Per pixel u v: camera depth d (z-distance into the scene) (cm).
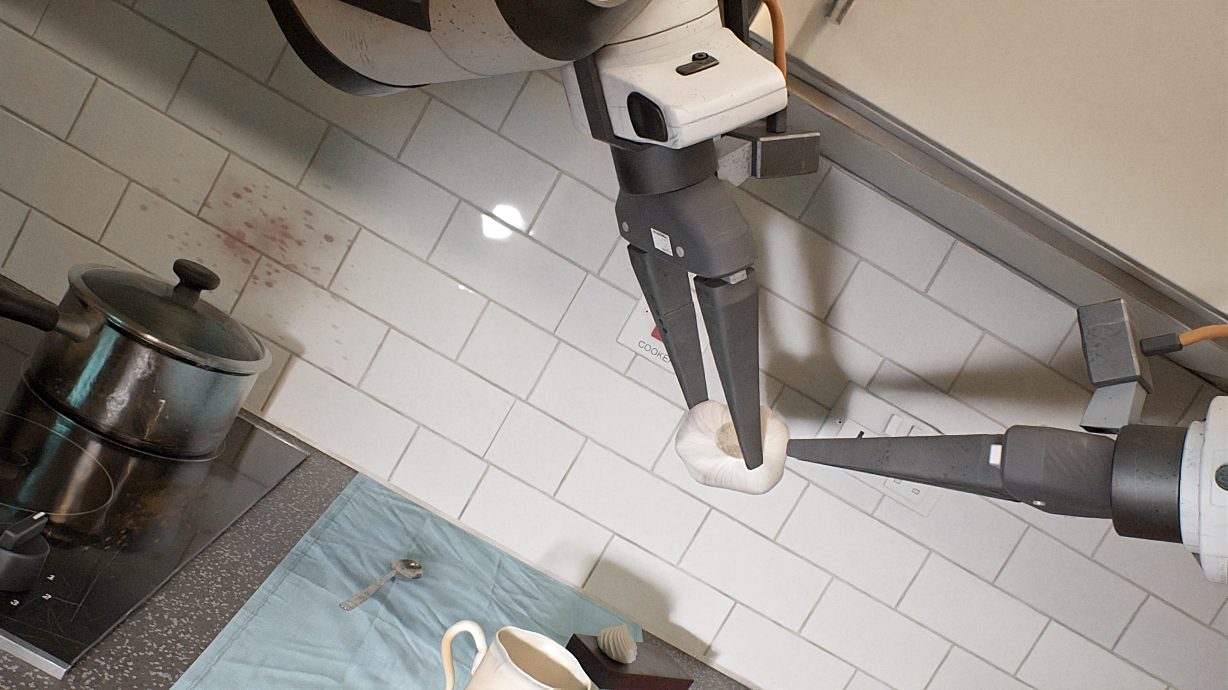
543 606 106.0
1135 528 52.4
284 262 111.3
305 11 50.8
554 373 112.6
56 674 58.3
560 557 115.0
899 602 115.5
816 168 62.1
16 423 81.5
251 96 109.3
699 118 50.5
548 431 113.4
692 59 53.2
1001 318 111.8
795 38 76.9
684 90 51.2
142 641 65.5
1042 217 81.7
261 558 83.8
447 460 113.8
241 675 67.6
